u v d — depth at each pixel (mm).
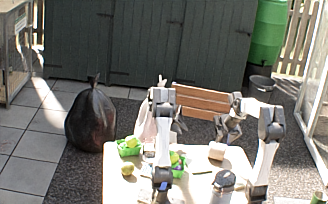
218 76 4117
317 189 2993
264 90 4123
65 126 3110
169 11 3830
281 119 1443
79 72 4147
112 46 4009
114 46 4008
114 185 1668
